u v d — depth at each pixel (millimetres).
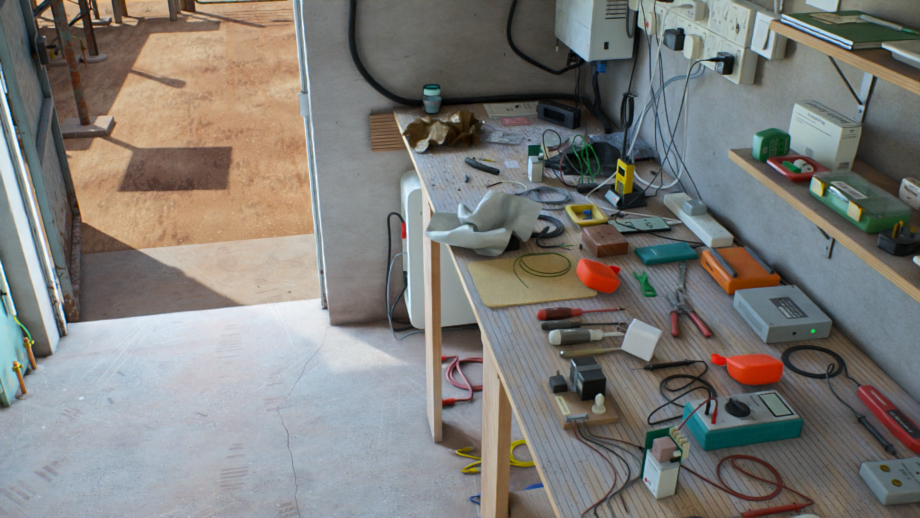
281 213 4279
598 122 2814
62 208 3785
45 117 3606
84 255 3883
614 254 1973
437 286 2447
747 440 1381
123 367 3101
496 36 2918
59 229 3550
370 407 2891
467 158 2479
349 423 2817
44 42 3651
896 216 1295
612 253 1970
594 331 1652
